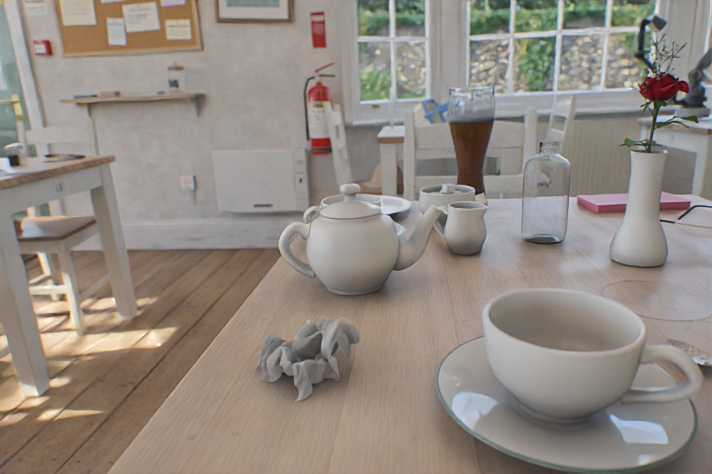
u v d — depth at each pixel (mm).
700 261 591
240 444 315
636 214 577
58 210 3397
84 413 1626
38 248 2072
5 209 1593
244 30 2964
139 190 3317
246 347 437
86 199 3375
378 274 525
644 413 306
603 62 3278
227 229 3308
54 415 1622
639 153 560
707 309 468
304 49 2959
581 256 626
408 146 1453
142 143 3224
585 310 346
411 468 288
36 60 3142
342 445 310
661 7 3137
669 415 298
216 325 2213
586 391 277
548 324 359
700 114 2499
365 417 336
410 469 288
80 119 3221
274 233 3282
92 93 3165
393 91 3213
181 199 3305
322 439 316
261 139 3137
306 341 385
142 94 3009
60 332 2217
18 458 1432
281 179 3120
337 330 367
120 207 3366
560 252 645
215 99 3096
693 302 484
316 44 2941
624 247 584
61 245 2058
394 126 3083
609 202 838
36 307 2508
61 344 2106
